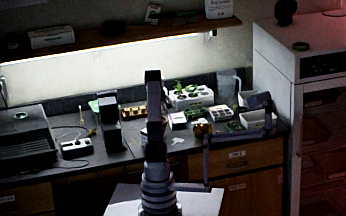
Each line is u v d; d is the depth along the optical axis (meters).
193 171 3.986
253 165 4.096
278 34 4.150
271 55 4.180
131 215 3.604
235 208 4.182
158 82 3.521
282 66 4.061
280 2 4.205
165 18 4.220
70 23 4.066
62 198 4.448
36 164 3.764
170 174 3.496
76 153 3.835
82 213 4.537
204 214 3.596
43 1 3.961
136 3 4.141
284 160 4.274
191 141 3.939
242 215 4.220
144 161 3.817
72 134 4.045
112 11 4.115
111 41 3.936
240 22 4.132
